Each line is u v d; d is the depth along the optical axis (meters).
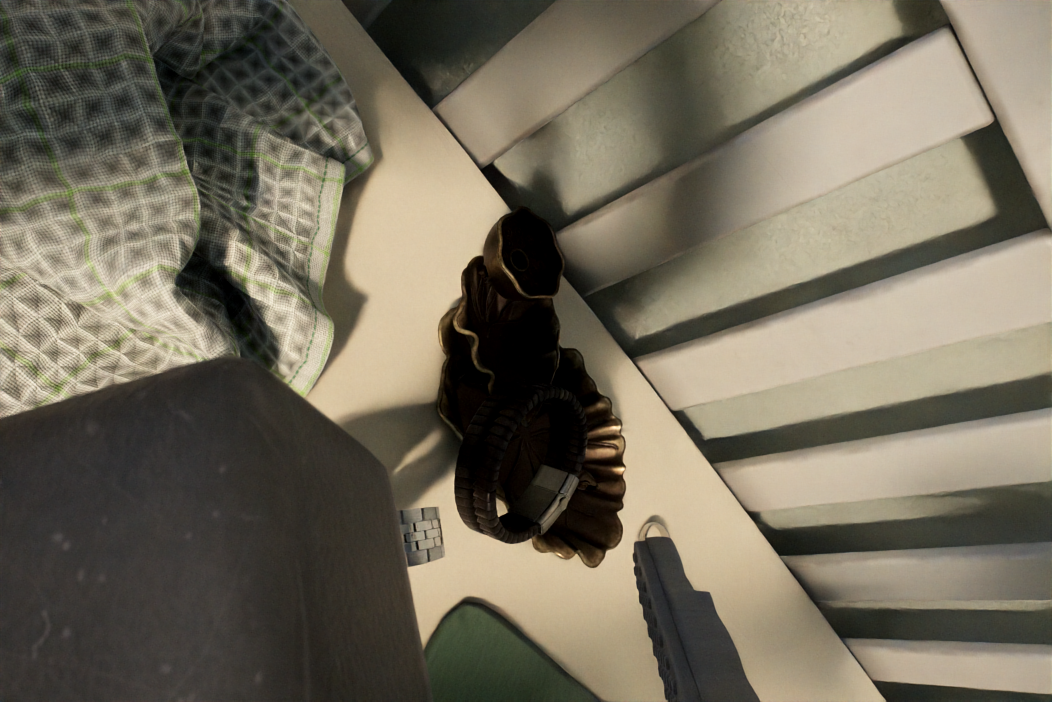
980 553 0.441
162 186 0.234
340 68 0.357
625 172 0.441
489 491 0.290
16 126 0.211
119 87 0.219
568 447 0.353
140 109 0.224
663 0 0.318
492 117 0.403
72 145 0.218
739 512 0.491
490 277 0.305
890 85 0.297
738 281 0.452
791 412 0.501
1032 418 0.366
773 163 0.343
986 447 0.386
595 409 0.394
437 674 0.308
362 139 0.333
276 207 0.299
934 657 0.521
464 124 0.415
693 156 0.413
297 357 0.282
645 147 0.423
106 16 0.218
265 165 0.294
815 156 0.331
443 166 0.388
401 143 0.372
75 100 0.215
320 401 0.309
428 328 0.356
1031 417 0.367
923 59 0.285
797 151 0.333
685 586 0.179
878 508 0.519
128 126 0.223
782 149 0.336
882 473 0.433
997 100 0.278
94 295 0.230
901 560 0.475
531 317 0.340
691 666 0.147
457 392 0.356
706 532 0.459
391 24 0.452
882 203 0.378
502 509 0.359
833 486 0.460
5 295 0.235
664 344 0.517
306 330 0.278
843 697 0.517
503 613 0.344
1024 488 0.449
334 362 0.318
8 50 0.208
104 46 0.216
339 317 0.325
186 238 0.233
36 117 0.212
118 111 0.221
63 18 0.214
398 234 0.357
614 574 0.398
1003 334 0.392
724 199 0.367
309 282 0.294
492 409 0.301
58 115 0.214
